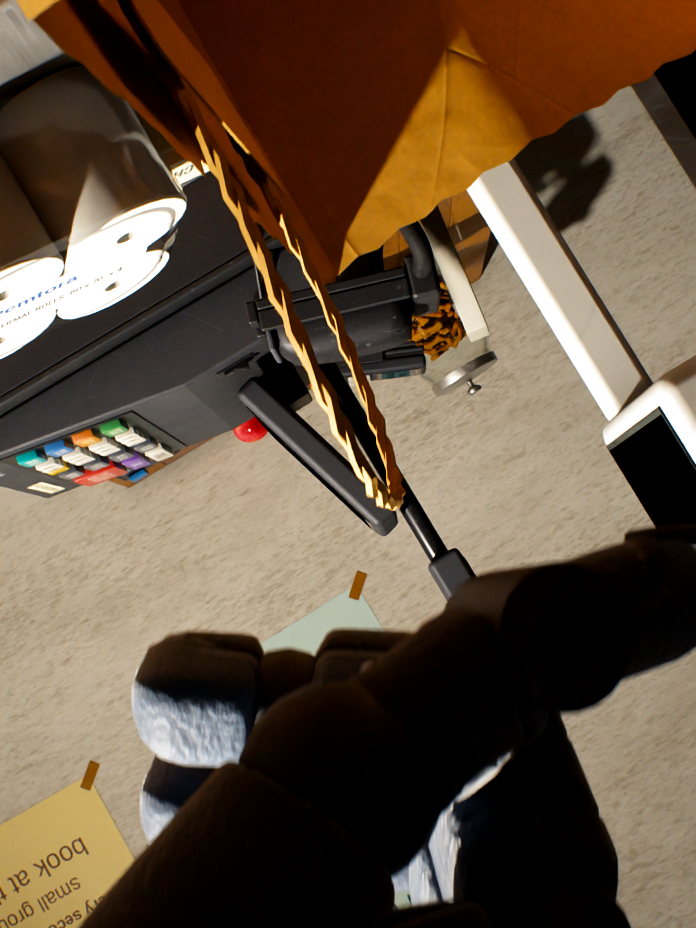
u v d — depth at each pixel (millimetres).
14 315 803
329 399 290
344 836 162
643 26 450
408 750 168
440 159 453
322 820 162
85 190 756
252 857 159
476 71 449
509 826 177
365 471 302
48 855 2806
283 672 204
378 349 1189
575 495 2812
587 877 174
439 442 2830
